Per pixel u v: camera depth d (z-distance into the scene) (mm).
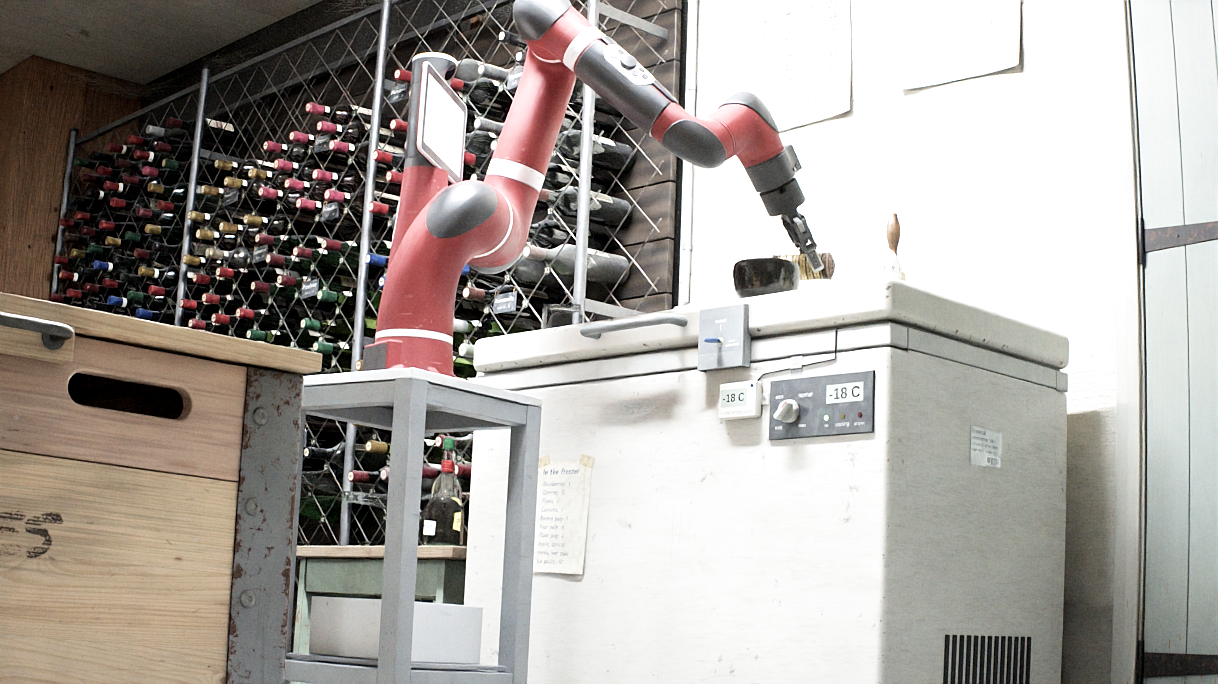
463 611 2753
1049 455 2858
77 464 1584
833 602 2545
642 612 2849
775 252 3667
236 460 1712
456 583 3364
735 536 2721
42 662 1531
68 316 1561
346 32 5165
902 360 2565
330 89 5080
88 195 5596
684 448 2841
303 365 1748
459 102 3017
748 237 3736
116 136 6109
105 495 1602
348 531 4190
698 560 2773
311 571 3709
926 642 2542
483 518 3210
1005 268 3199
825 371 2637
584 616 2955
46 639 1537
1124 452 2911
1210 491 2778
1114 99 3041
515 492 2831
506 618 2794
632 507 2911
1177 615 2783
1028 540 2782
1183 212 2910
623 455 2950
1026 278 3158
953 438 2645
